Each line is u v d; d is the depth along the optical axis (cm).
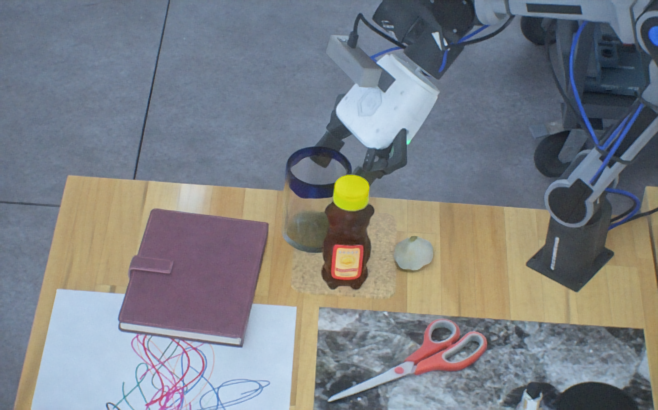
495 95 408.8
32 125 389.1
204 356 201.0
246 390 197.3
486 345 203.6
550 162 382.9
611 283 215.1
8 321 340.6
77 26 420.1
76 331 202.7
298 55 416.1
